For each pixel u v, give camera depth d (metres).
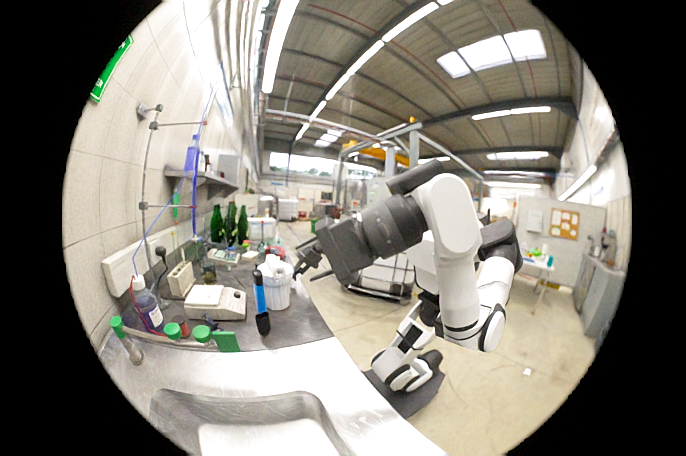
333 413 0.172
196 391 0.113
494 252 0.305
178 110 0.406
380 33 2.149
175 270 0.415
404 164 9.243
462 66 2.705
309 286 2.287
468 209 0.175
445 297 0.211
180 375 0.124
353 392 0.229
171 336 0.136
